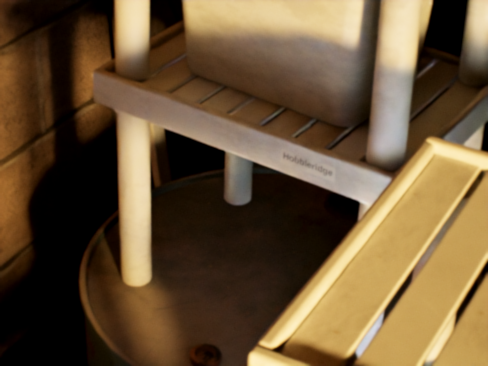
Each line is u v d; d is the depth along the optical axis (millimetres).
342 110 1316
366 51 1275
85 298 1540
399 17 1160
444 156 953
